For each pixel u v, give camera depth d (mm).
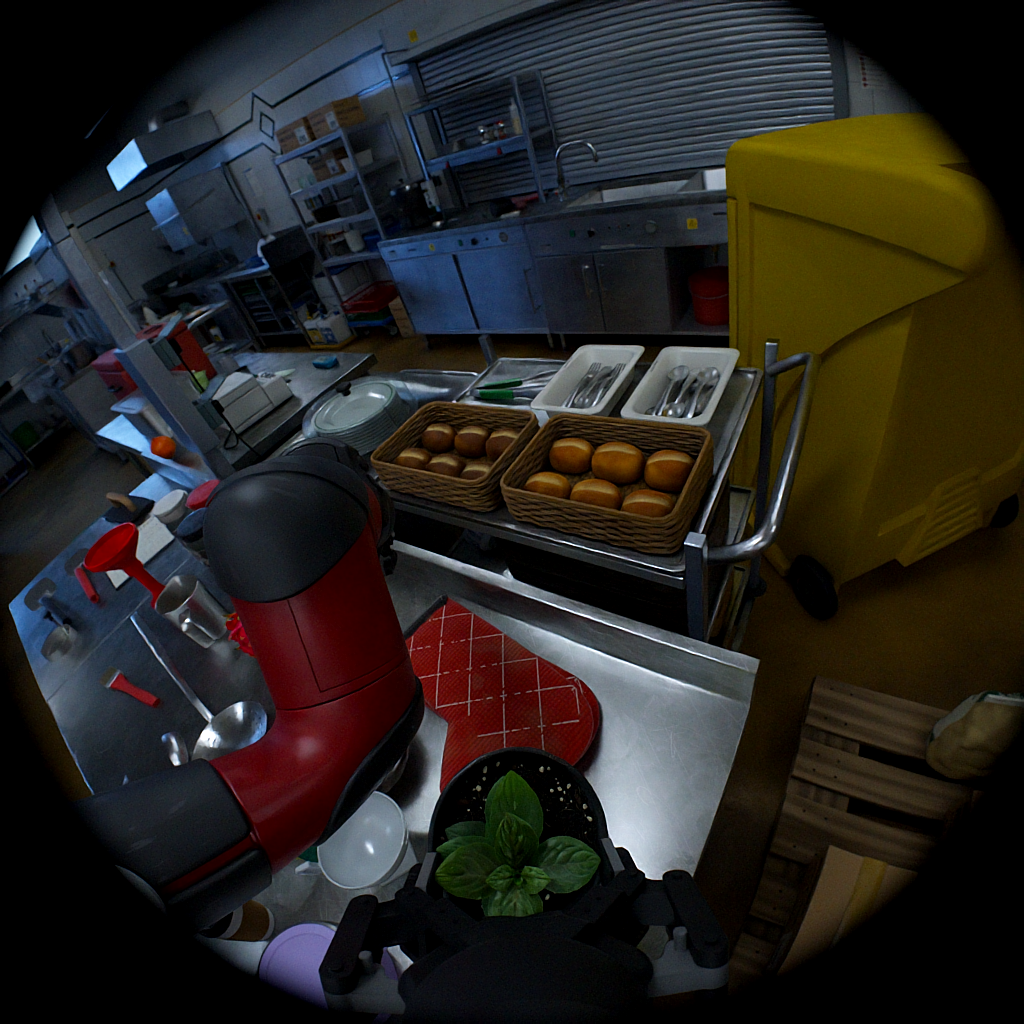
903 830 902
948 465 1163
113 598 1068
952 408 1023
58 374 3508
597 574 968
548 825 267
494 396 1176
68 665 929
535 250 2868
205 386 1921
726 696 573
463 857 212
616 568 741
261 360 2047
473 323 3533
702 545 607
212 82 3970
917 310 793
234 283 5026
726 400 944
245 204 4922
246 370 1897
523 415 967
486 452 1009
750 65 2200
